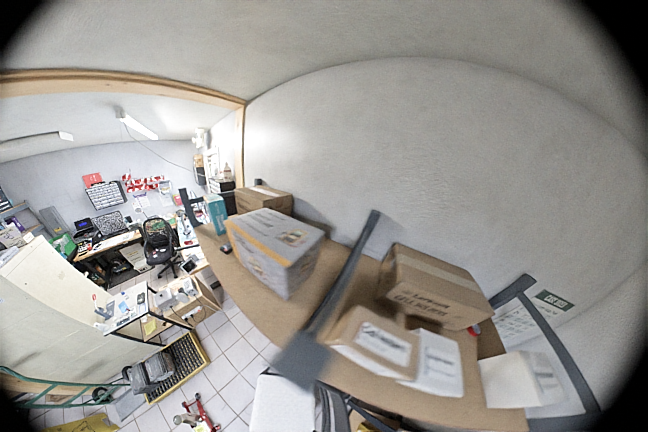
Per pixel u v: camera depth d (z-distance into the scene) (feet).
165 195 4.813
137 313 1.006
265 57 0.673
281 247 0.757
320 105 1.183
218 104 1.588
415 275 0.769
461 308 0.477
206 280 4.617
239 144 2.406
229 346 2.448
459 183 0.739
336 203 1.667
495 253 0.607
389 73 0.617
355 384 0.336
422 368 0.276
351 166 1.347
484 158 0.504
